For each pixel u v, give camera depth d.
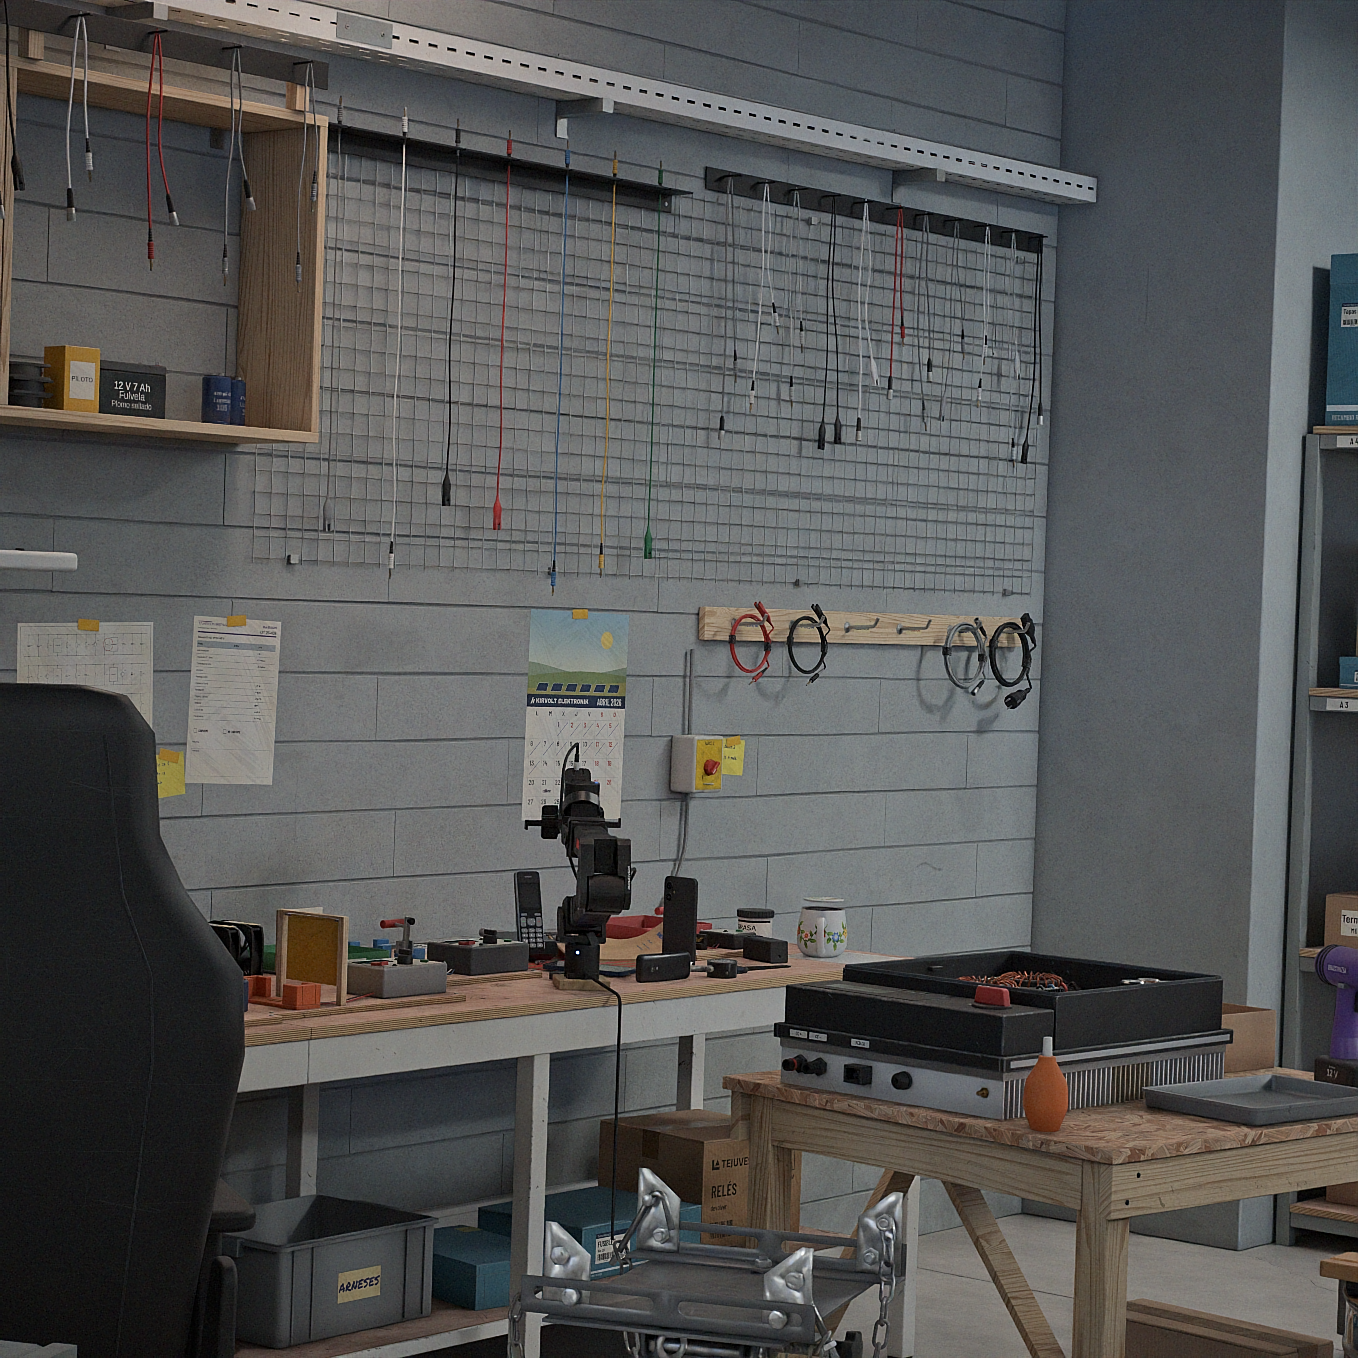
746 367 6.863
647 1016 5.562
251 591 5.791
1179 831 7.541
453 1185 6.263
